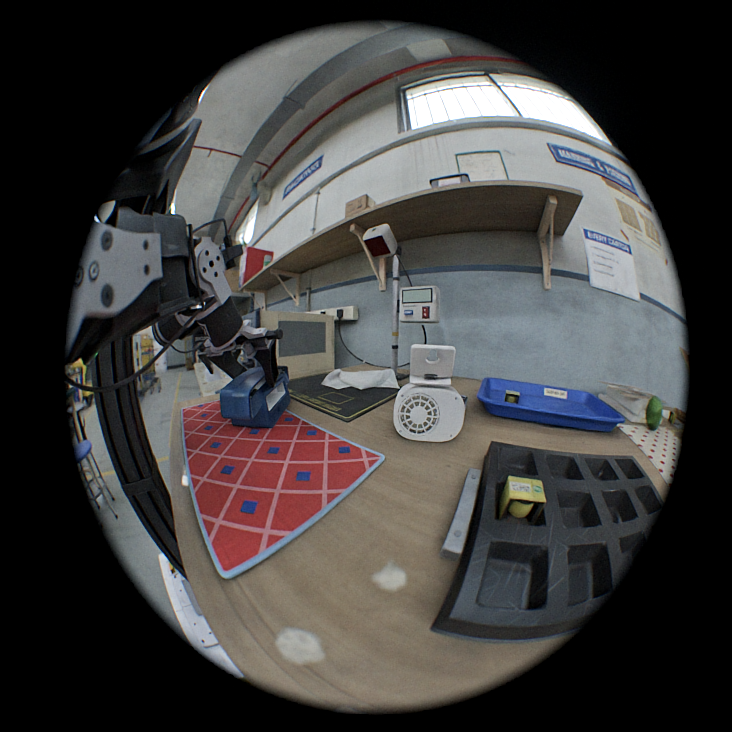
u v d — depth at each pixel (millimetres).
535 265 474
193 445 168
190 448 160
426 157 609
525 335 539
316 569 81
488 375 636
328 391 467
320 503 139
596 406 248
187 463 134
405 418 254
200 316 157
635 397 141
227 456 173
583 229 298
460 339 685
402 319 573
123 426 65
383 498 154
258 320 608
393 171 720
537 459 145
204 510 91
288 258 898
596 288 327
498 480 132
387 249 494
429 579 76
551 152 247
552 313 466
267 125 733
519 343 556
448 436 244
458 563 84
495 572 66
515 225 453
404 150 658
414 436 255
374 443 249
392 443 250
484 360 640
